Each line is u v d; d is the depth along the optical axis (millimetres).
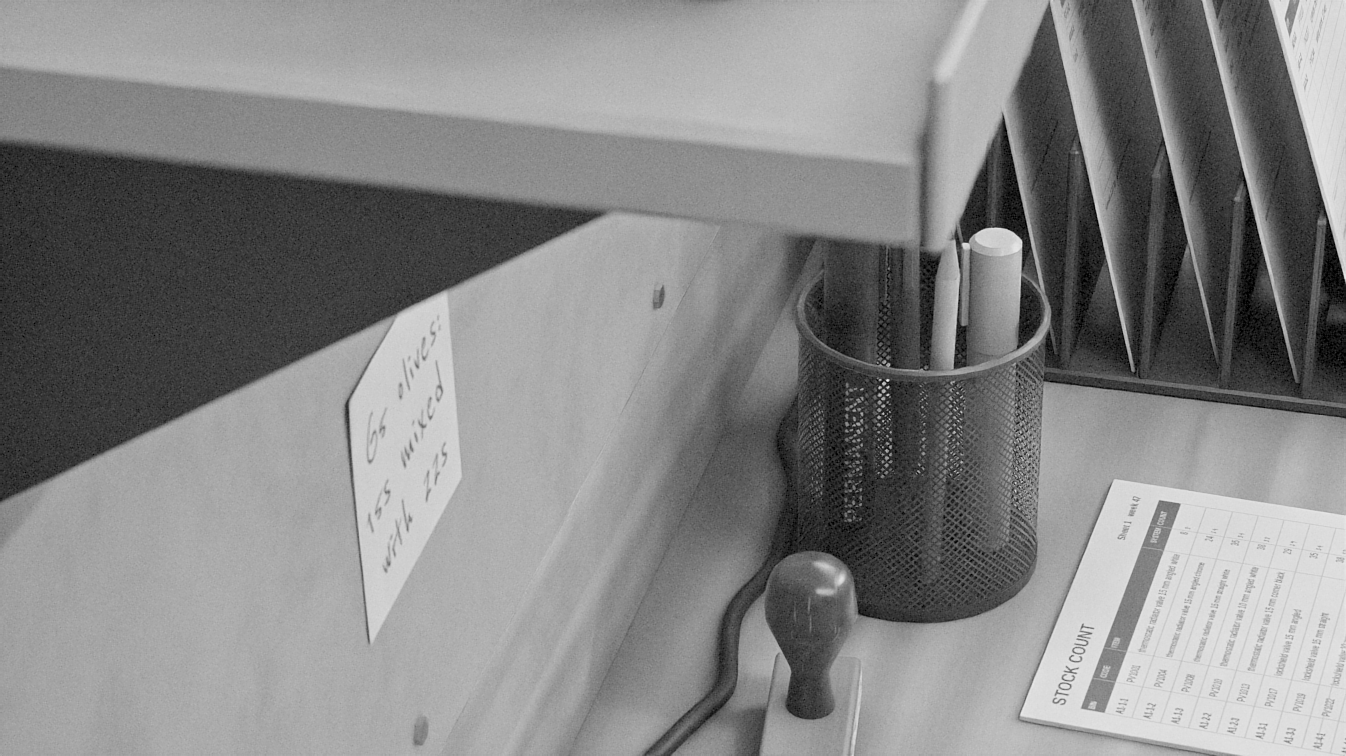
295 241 543
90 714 716
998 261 1139
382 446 880
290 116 497
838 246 1130
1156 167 1252
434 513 931
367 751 901
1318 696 1128
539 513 1036
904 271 1176
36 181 550
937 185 475
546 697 1074
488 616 996
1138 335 1306
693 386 1218
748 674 1147
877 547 1203
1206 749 1105
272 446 803
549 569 1059
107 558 714
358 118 494
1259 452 1259
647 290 1132
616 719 1127
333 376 838
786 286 1352
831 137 478
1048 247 1306
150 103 503
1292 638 1156
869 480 1146
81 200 550
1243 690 1131
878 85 491
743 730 1121
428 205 533
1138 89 1345
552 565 1062
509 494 1002
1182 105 1286
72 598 699
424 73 497
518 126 488
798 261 1369
